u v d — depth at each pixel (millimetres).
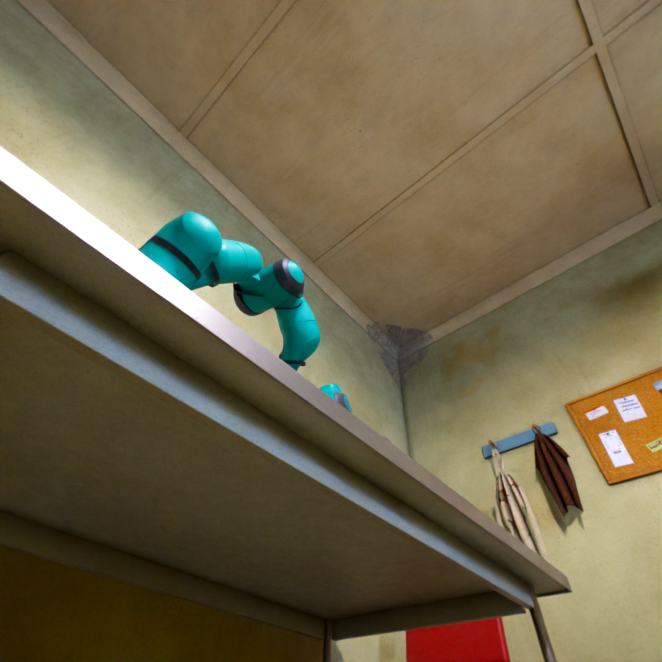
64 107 1616
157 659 918
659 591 1347
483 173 2200
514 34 1784
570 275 2473
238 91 1979
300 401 479
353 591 984
